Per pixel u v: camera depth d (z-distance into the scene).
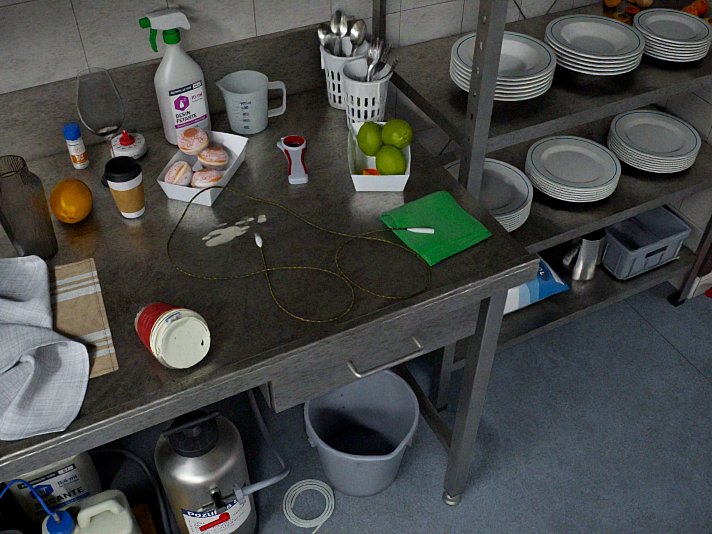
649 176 1.951
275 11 1.526
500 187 1.812
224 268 1.230
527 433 2.007
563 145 1.961
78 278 1.208
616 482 1.895
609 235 2.137
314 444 1.733
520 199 1.757
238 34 1.521
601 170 1.891
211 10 1.459
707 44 1.645
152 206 1.351
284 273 1.221
